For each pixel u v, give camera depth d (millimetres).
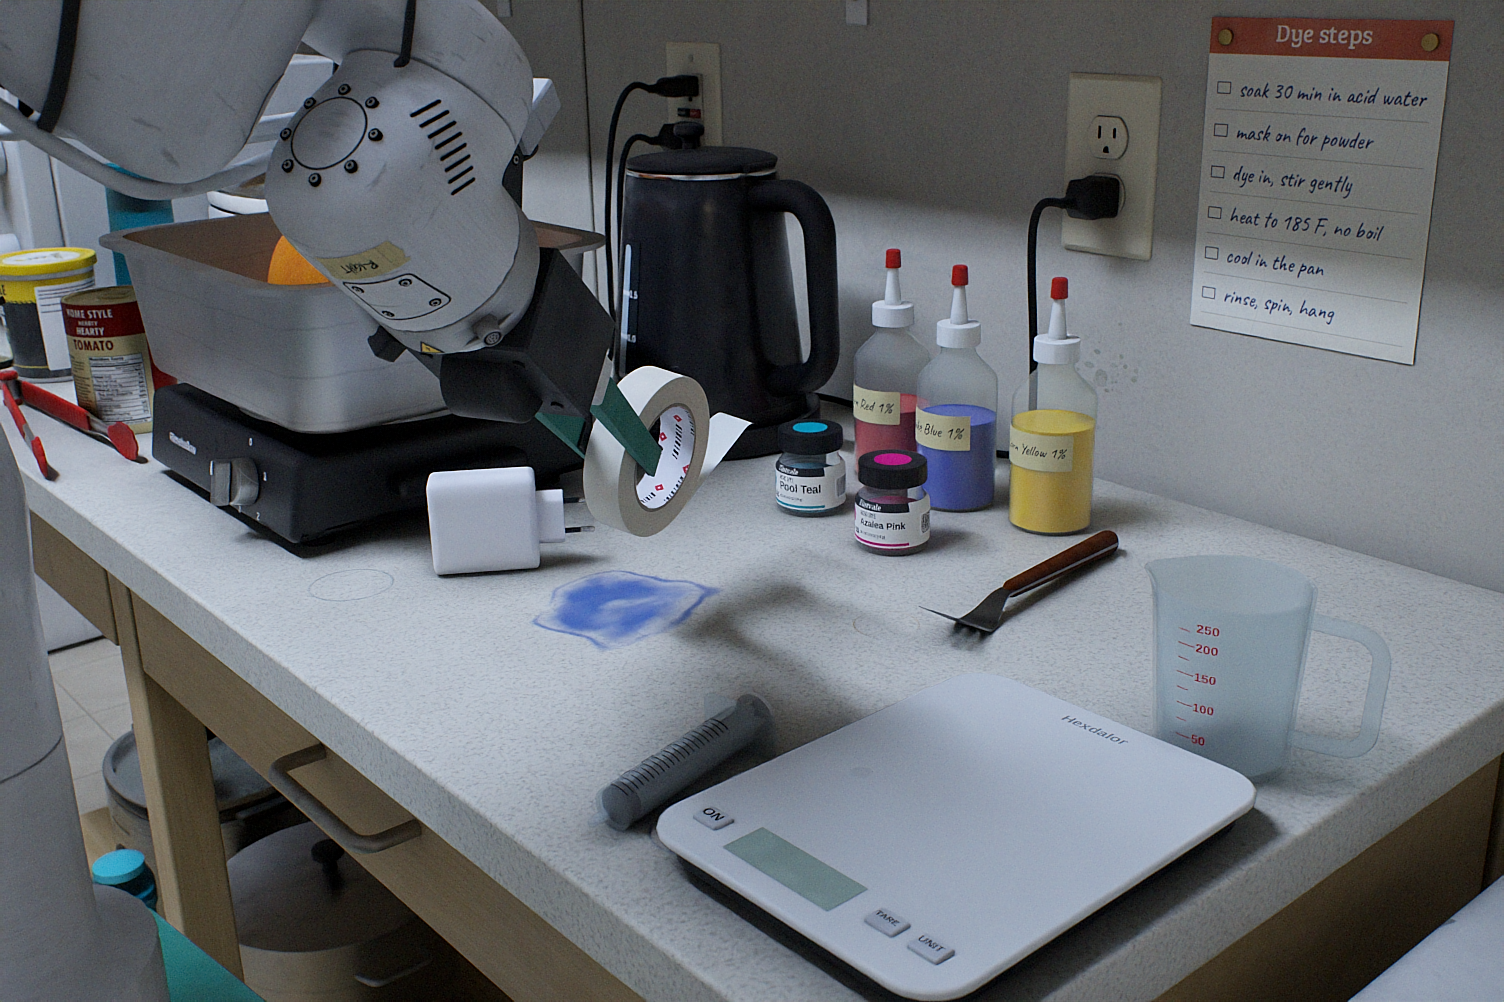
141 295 1122
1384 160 925
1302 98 956
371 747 782
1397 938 828
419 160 574
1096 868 609
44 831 598
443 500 947
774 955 593
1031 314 1058
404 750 755
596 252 1590
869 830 639
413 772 748
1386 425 964
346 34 600
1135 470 1122
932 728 722
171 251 1168
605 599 927
